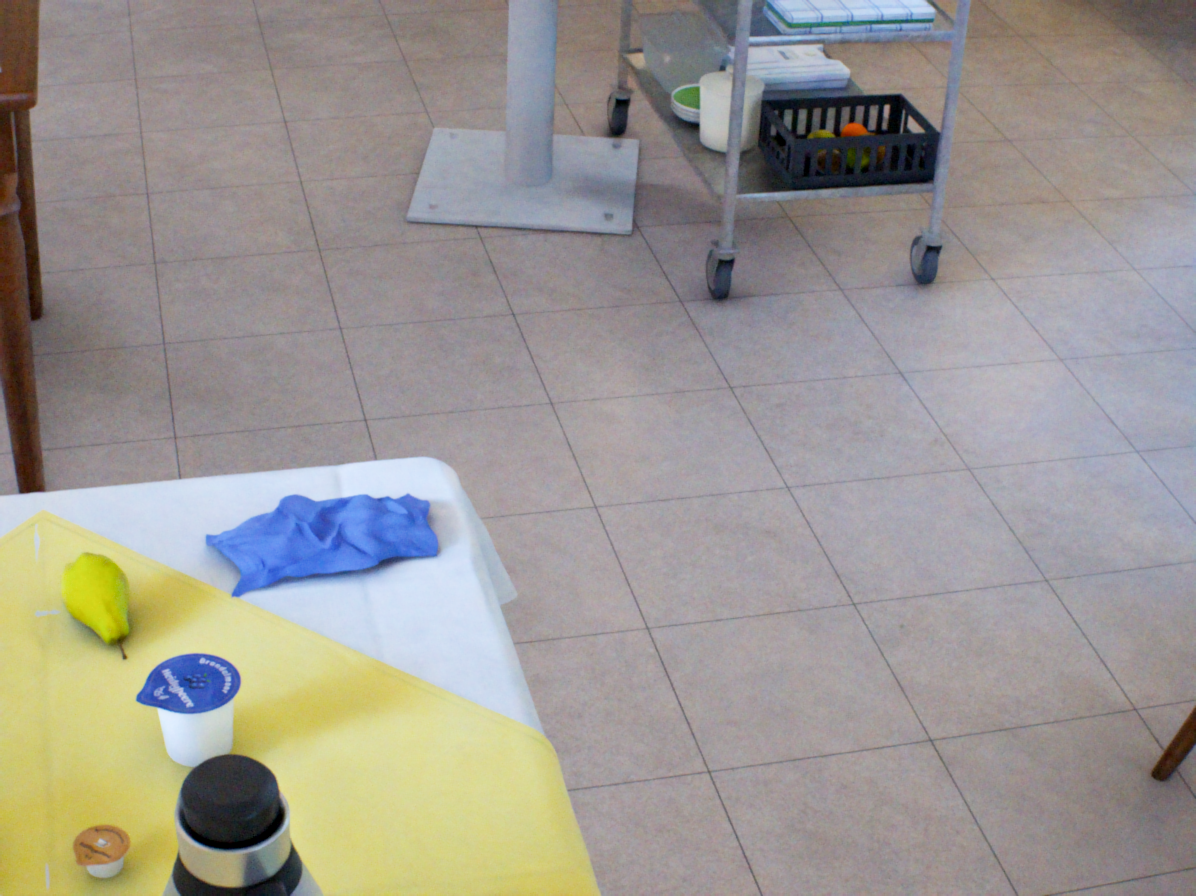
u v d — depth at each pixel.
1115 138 4.725
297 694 1.706
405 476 1.997
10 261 2.968
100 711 1.673
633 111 4.699
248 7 5.199
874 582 3.165
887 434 3.538
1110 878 2.618
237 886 1.256
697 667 2.967
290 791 1.604
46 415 3.471
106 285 3.879
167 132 4.502
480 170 4.353
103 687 1.700
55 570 1.837
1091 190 4.461
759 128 3.985
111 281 3.893
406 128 4.562
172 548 1.877
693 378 3.671
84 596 1.736
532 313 3.850
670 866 2.614
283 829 1.260
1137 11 5.521
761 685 2.938
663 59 4.410
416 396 3.576
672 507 3.317
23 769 1.606
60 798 1.581
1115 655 3.029
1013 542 3.274
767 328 3.841
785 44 3.663
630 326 3.823
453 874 1.535
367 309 3.836
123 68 4.820
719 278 3.870
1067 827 2.701
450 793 1.612
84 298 3.832
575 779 2.749
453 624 1.800
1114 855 2.656
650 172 4.414
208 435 3.439
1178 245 4.248
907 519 3.317
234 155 4.407
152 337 3.714
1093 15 5.464
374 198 4.246
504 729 1.681
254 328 3.757
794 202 4.320
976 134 4.691
